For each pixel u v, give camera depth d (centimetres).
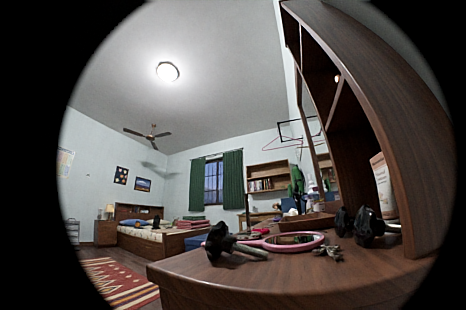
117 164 241.1
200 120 269.0
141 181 301.8
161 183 370.3
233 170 313.2
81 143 158.3
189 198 325.2
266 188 281.2
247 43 133.0
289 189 145.5
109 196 211.6
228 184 306.3
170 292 10.8
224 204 296.6
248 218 29.4
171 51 124.1
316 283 8.4
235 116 270.9
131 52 105.4
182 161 381.1
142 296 69.5
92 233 156.3
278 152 303.5
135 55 111.4
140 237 174.7
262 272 11.8
